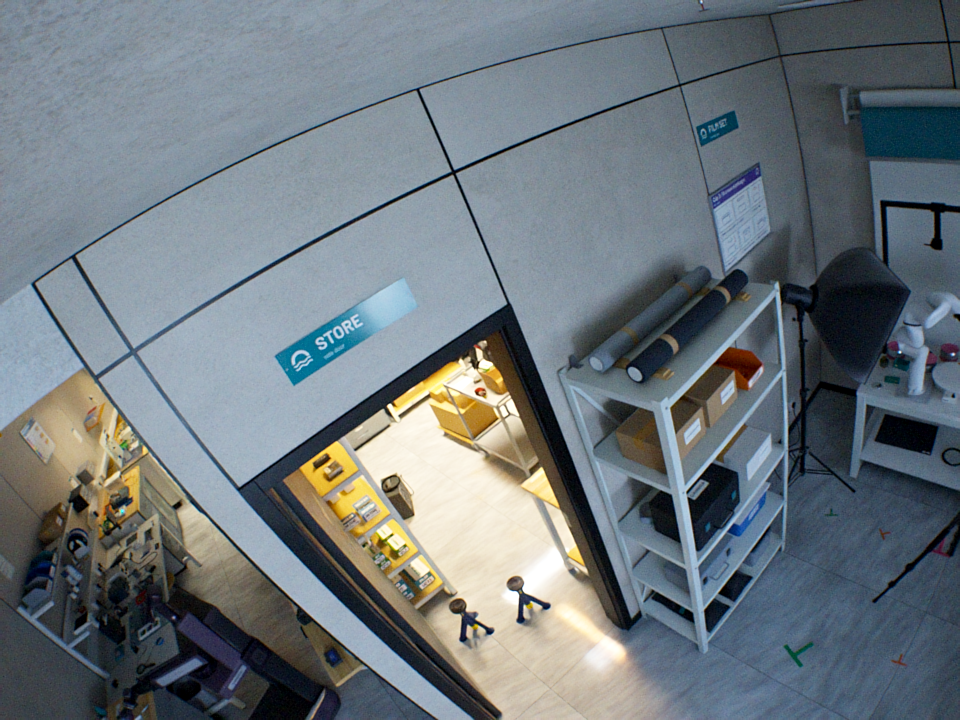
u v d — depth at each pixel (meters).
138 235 0.984
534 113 1.527
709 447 1.808
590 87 1.632
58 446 4.409
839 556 2.477
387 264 1.377
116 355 1.015
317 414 1.360
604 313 1.924
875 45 1.909
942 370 2.261
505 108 1.462
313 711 2.580
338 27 0.384
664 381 1.591
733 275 1.825
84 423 5.672
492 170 1.493
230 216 1.102
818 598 2.335
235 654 2.259
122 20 0.172
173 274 1.056
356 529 2.927
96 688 2.389
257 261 1.170
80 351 0.960
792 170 2.671
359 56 0.554
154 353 1.070
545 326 1.764
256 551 1.332
